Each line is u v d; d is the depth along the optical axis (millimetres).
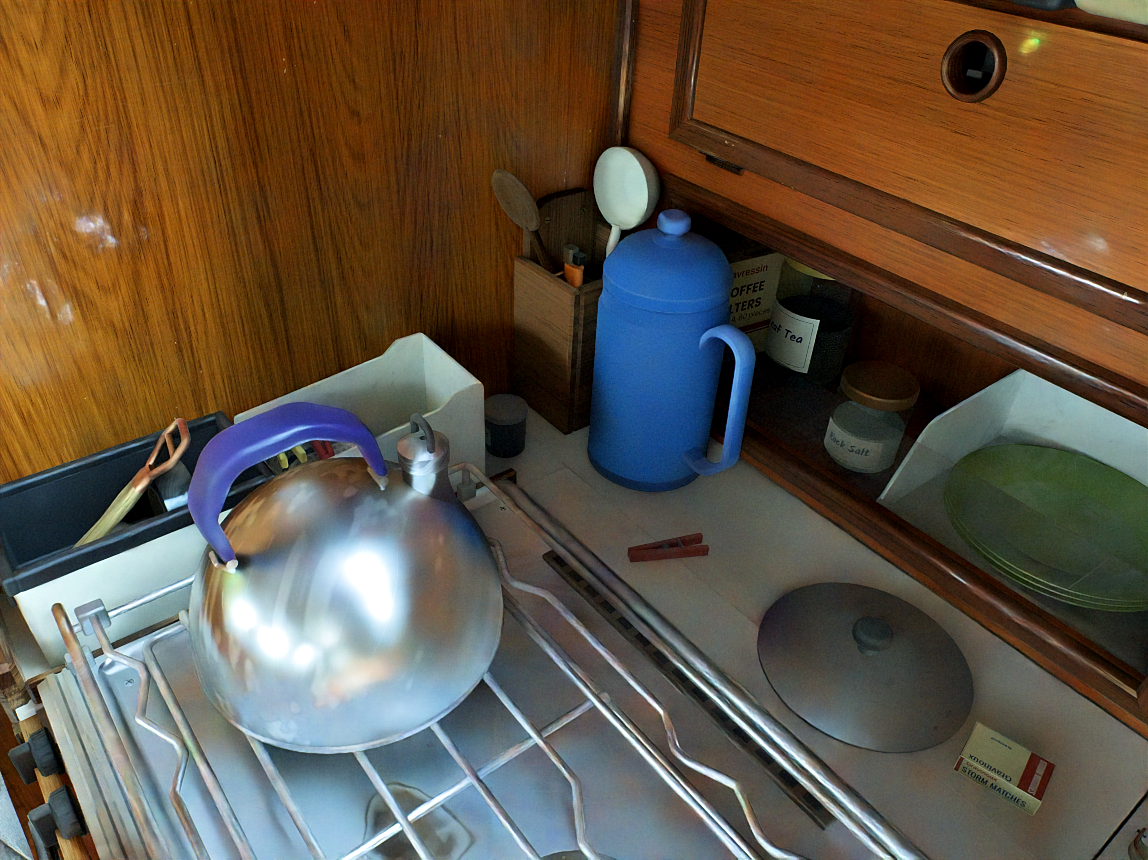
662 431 815
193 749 561
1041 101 554
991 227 607
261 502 558
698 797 550
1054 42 536
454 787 536
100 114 599
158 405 731
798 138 707
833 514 836
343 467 582
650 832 554
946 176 620
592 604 700
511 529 771
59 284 637
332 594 512
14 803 840
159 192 648
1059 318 604
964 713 661
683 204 834
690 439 833
